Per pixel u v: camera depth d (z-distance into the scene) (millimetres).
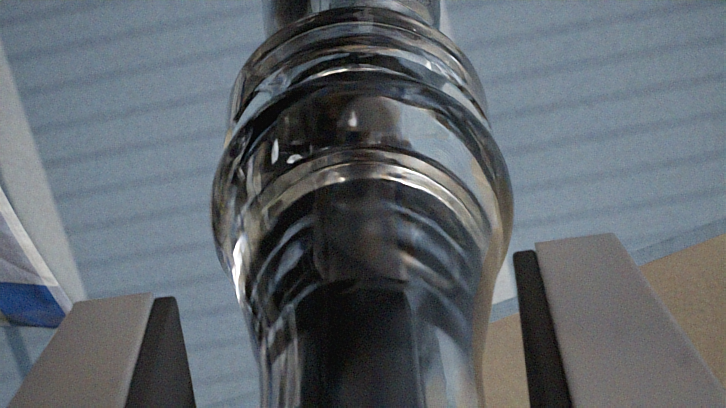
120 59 388
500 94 381
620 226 390
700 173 382
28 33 388
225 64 386
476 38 376
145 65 388
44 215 406
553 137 383
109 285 411
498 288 399
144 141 395
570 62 376
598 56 375
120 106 393
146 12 383
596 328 140
